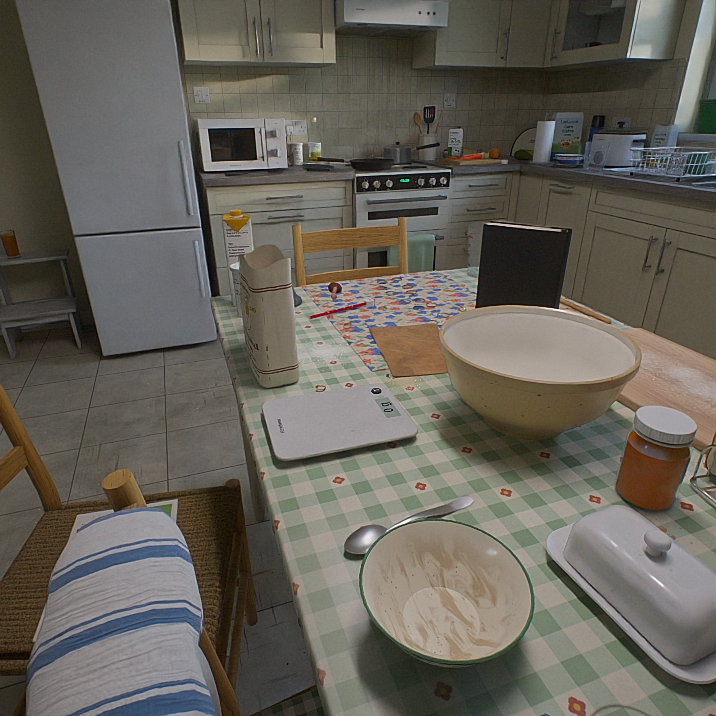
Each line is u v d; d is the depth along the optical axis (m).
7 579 0.926
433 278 1.524
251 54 2.681
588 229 2.752
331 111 3.221
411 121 3.415
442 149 3.567
